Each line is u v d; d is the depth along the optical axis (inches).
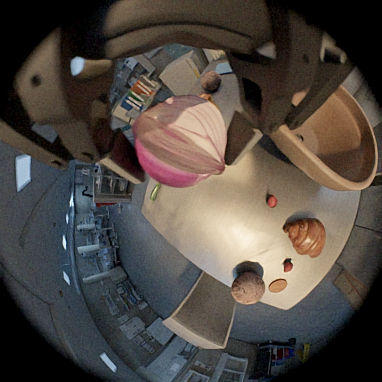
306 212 4.05
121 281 96.40
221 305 15.77
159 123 2.13
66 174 77.10
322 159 2.65
